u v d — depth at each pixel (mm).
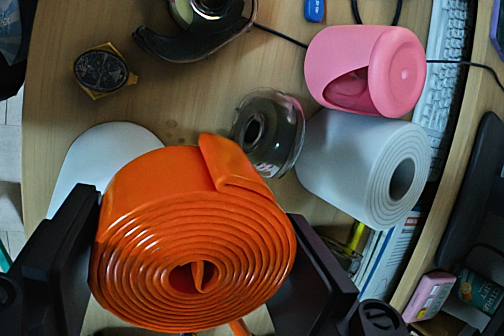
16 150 736
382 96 206
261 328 370
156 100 219
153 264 62
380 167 218
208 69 231
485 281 347
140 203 55
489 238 413
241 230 65
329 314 62
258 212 64
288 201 316
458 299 445
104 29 183
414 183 254
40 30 162
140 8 190
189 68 223
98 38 183
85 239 63
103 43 186
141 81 209
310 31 264
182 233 60
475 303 344
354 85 268
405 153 231
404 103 219
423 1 333
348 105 288
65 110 188
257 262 71
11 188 755
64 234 52
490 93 291
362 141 231
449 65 373
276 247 71
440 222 308
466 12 364
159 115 224
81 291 62
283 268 76
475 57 269
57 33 168
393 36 193
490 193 358
